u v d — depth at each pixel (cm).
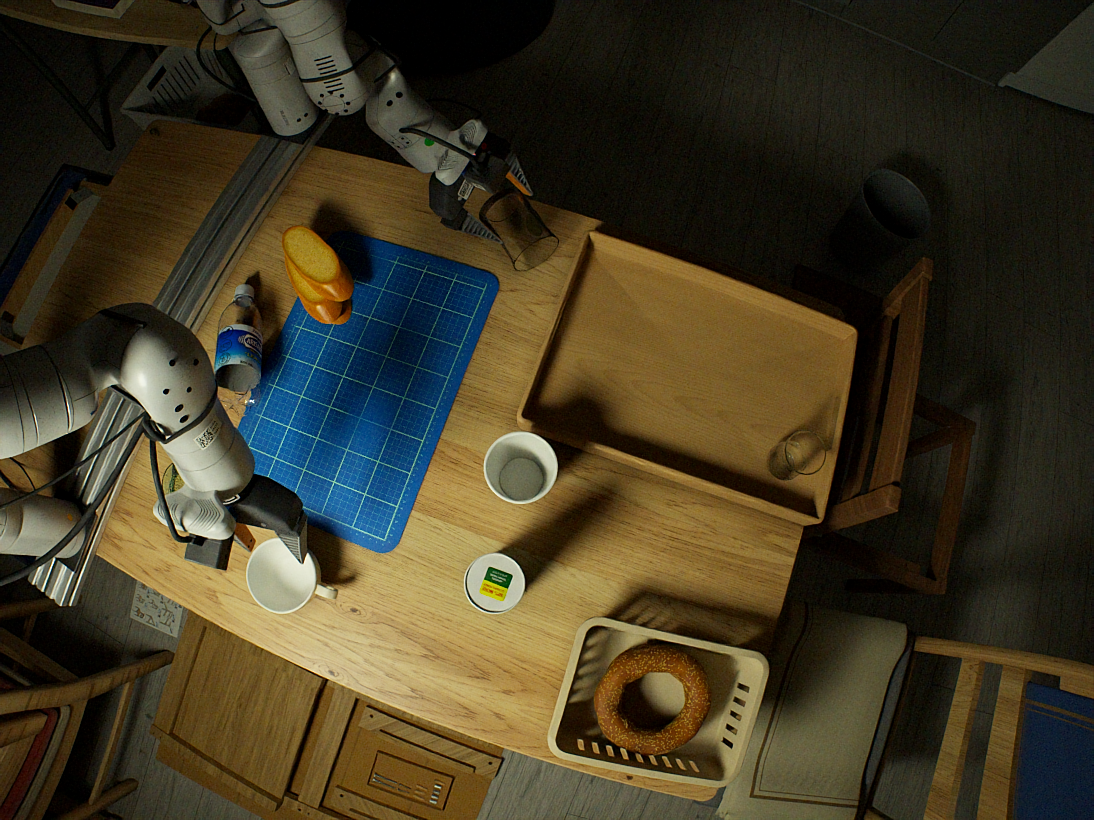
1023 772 71.4
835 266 176.6
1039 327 173.1
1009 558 152.7
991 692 142.4
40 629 146.0
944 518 117.3
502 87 193.1
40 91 200.4
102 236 95.0
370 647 78.3
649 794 138.5
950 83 202.2
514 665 77.9
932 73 203.2
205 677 140.1
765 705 100.4
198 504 51.7
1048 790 68.2
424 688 77.0
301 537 63.8
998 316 173.7
